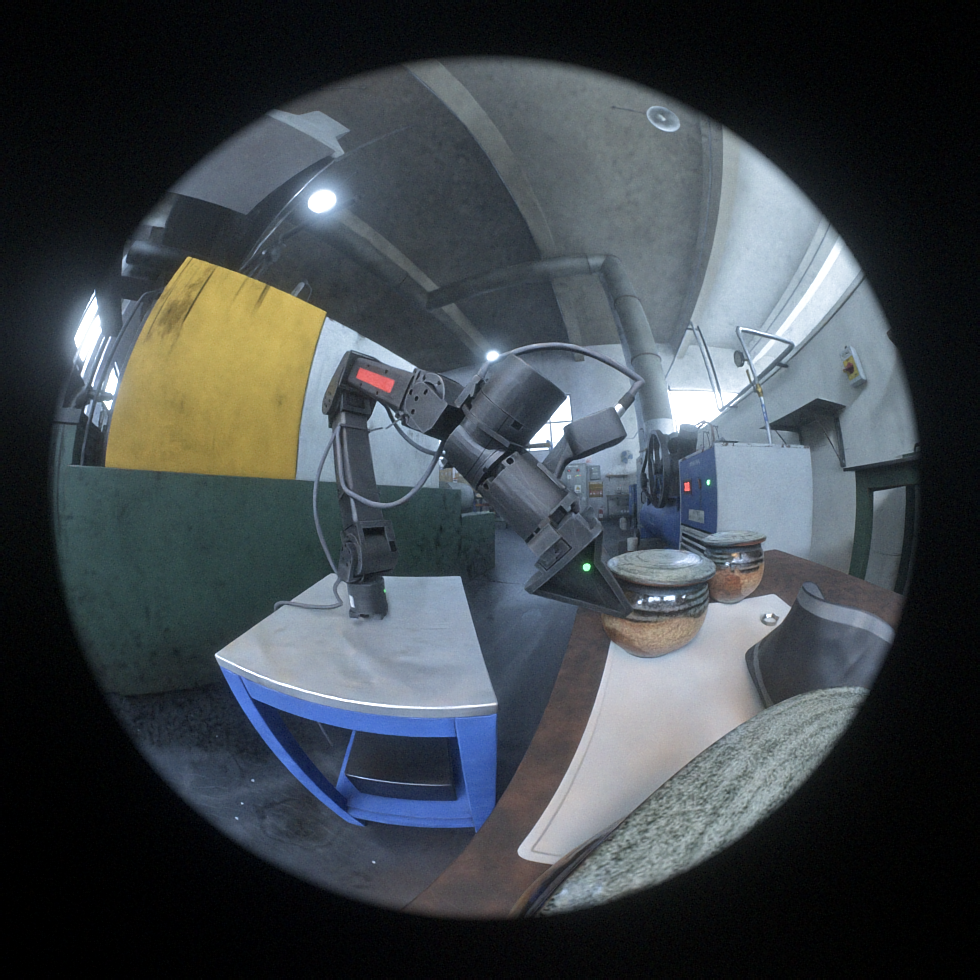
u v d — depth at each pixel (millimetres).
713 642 144
